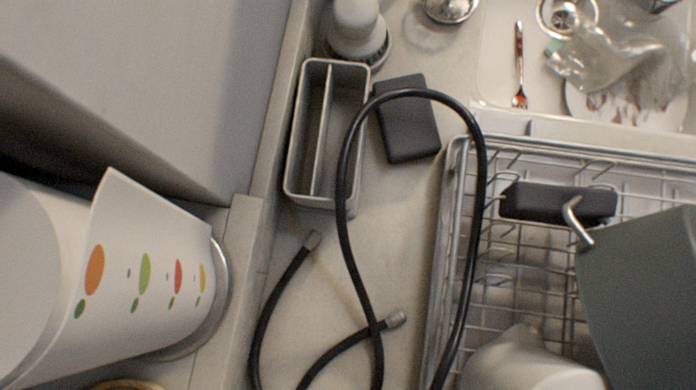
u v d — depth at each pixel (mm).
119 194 249
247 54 430
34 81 187
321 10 644
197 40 321
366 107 532
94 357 268
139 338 309
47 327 209
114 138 253
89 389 419
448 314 512
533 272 583
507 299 578
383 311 583
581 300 395
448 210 599
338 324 581
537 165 607
